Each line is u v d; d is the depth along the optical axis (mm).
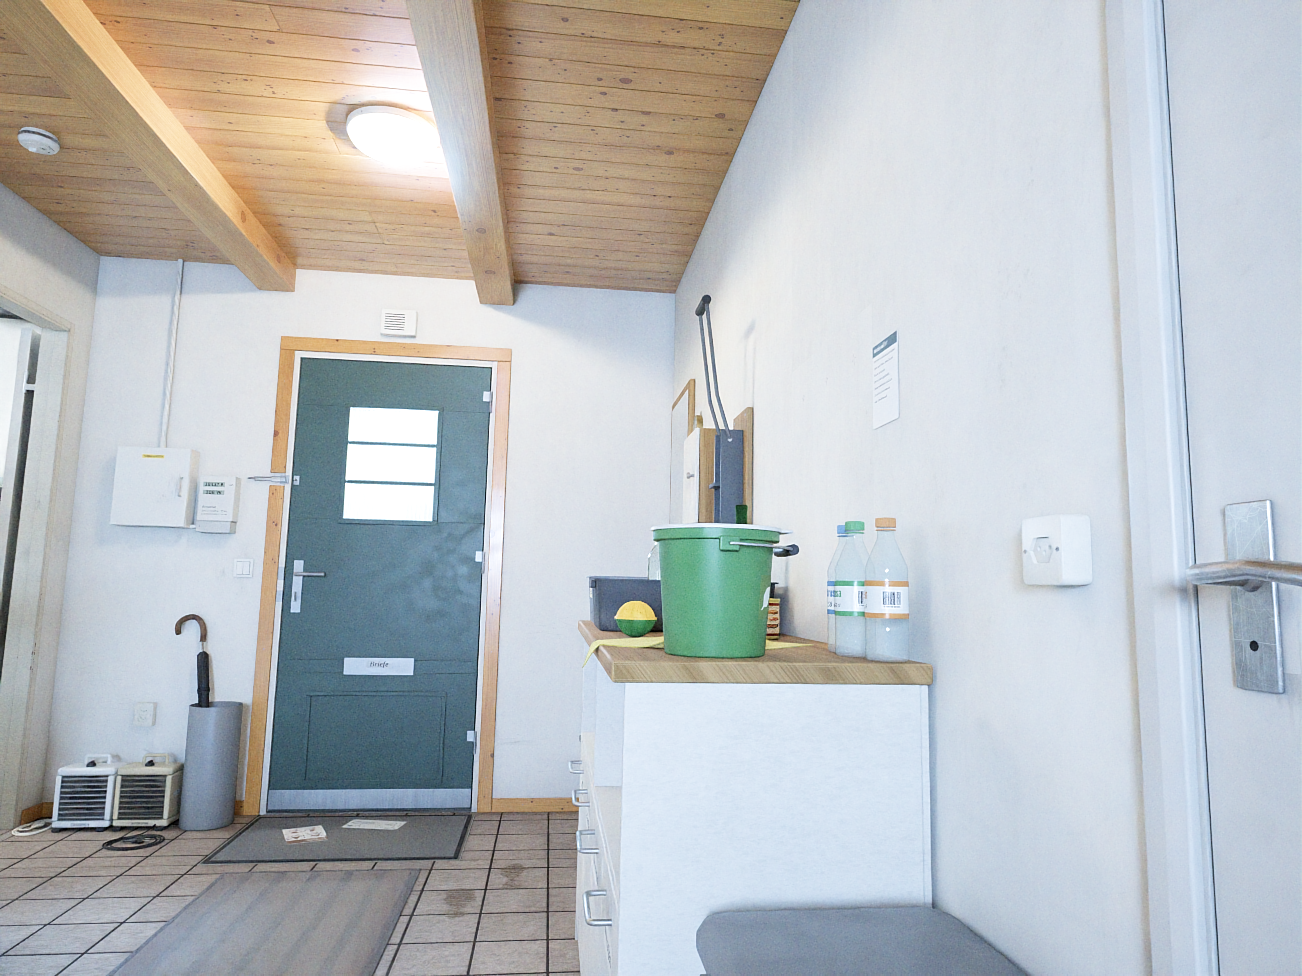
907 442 1325
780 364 2098
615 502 3914
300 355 3813
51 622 3486
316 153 2811
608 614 1893
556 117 2563
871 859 1163
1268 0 672
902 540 1330
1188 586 731
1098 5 885
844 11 1707
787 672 1170
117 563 3609
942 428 1207
